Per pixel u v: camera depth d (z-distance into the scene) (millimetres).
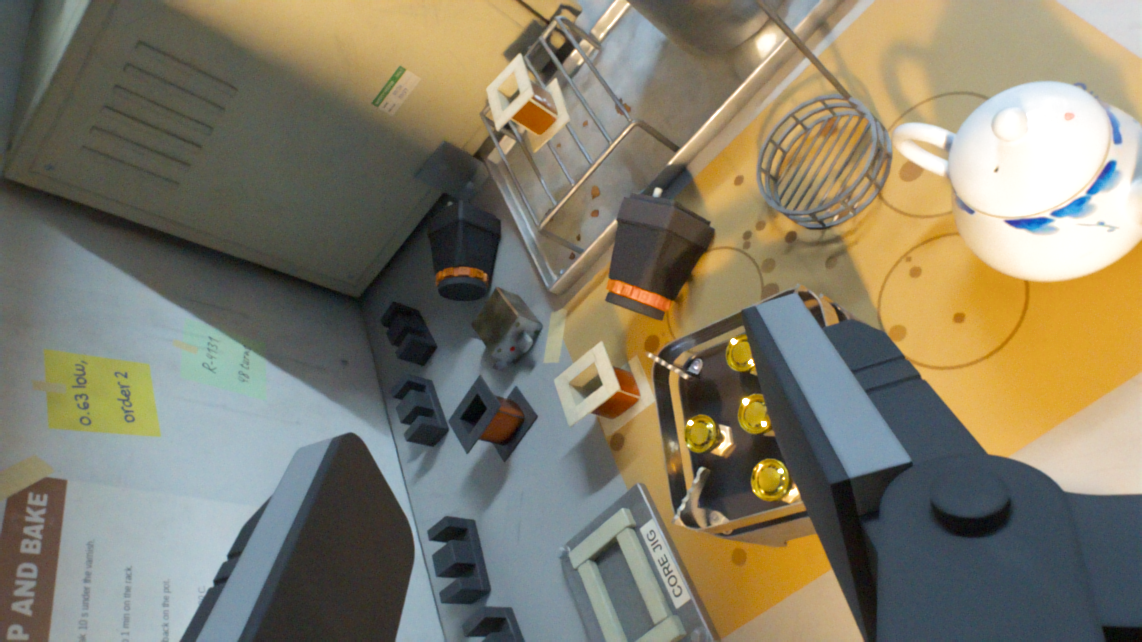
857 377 80
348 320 879
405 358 771
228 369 701
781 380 77
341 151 744
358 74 694
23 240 645
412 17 675
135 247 728
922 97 490
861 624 72
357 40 672
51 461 533
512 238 745
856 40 536
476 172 813
